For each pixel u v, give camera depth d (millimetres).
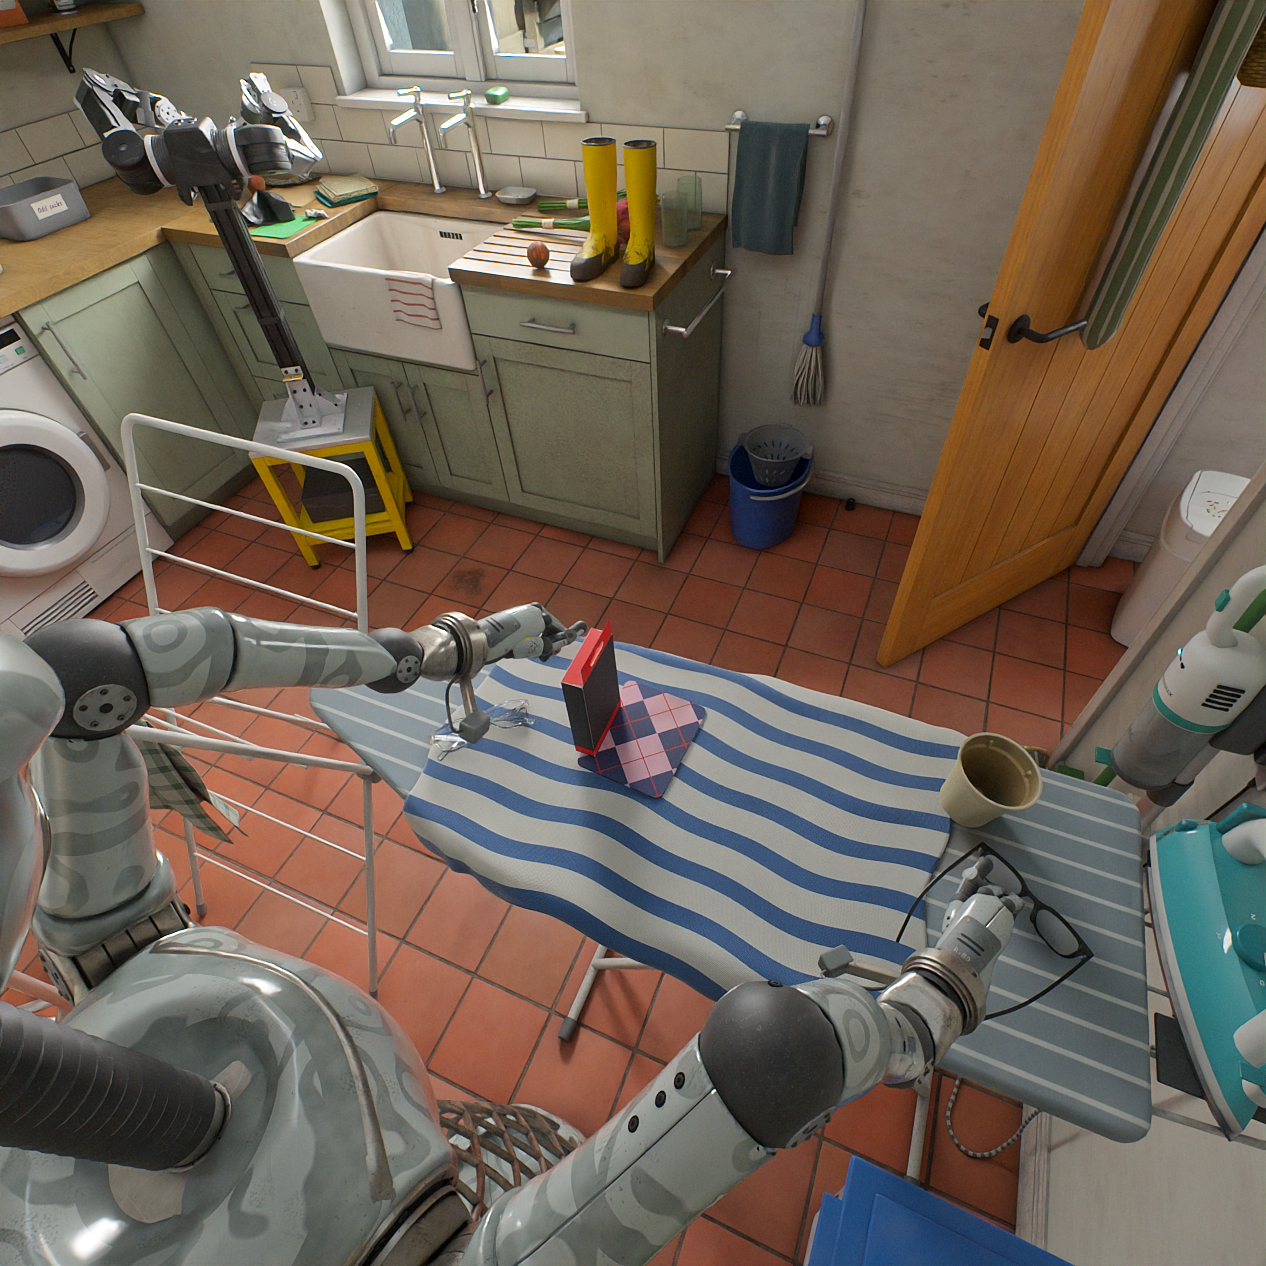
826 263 2038
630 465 2195
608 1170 344
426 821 852
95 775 425
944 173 1825
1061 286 1356
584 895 786
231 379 2588
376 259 2372
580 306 1861
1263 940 660
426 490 2737
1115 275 1339
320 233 2168
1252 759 977
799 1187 1317
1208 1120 871
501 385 2166
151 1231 366
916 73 1707
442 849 841
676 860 809
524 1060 1469
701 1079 339
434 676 611
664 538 2380
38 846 211
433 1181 405
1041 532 2067
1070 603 2249
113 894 466
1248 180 1450
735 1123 326
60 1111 297
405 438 2508
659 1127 340
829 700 948
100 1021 417
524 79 2170
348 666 538
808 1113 322
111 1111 319
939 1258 890
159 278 2263
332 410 2227
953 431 1515
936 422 2303
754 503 2306
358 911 1687
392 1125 409
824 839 819
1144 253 1300
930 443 2362
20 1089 275
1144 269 1322
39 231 2170
